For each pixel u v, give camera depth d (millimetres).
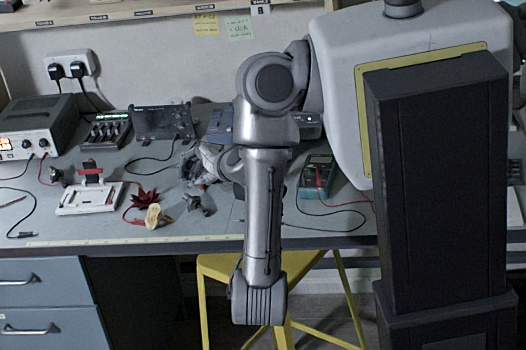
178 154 2248
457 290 1394
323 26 1346
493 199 1301
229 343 2710
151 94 2513
